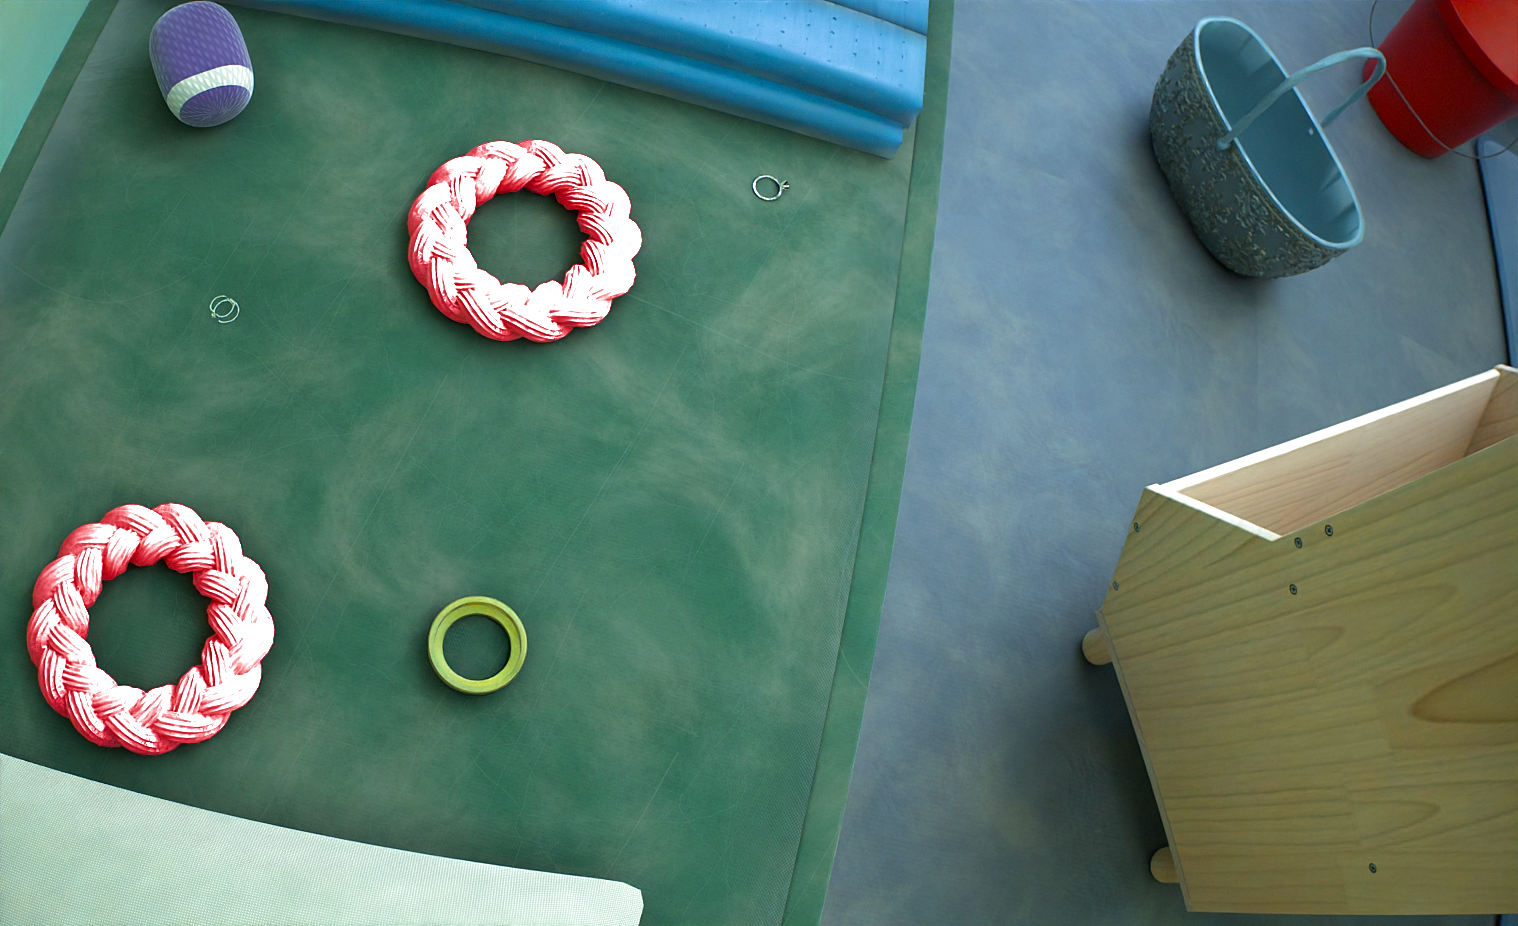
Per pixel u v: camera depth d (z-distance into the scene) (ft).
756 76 2.722
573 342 2.623
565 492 2.552
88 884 2.007
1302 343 4.488
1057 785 3.954
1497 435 3.748
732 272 2.699
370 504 2.506
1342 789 2.725
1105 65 4.681
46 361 2.489
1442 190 4.868
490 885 2.197
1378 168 4.815
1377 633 2.483
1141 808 3.969
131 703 2.301
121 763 2.342
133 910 1.994
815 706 2.495
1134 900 3.896
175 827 2.141
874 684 3.961
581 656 2.481
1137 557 3.462
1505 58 3.979
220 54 2.487
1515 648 2.023
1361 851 2.680
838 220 2.752
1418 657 2.351
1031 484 4.179
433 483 2.529
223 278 2.578
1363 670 2.562
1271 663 2.935
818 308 2.696
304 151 2.664
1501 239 4.801
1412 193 4.819
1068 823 3.930
